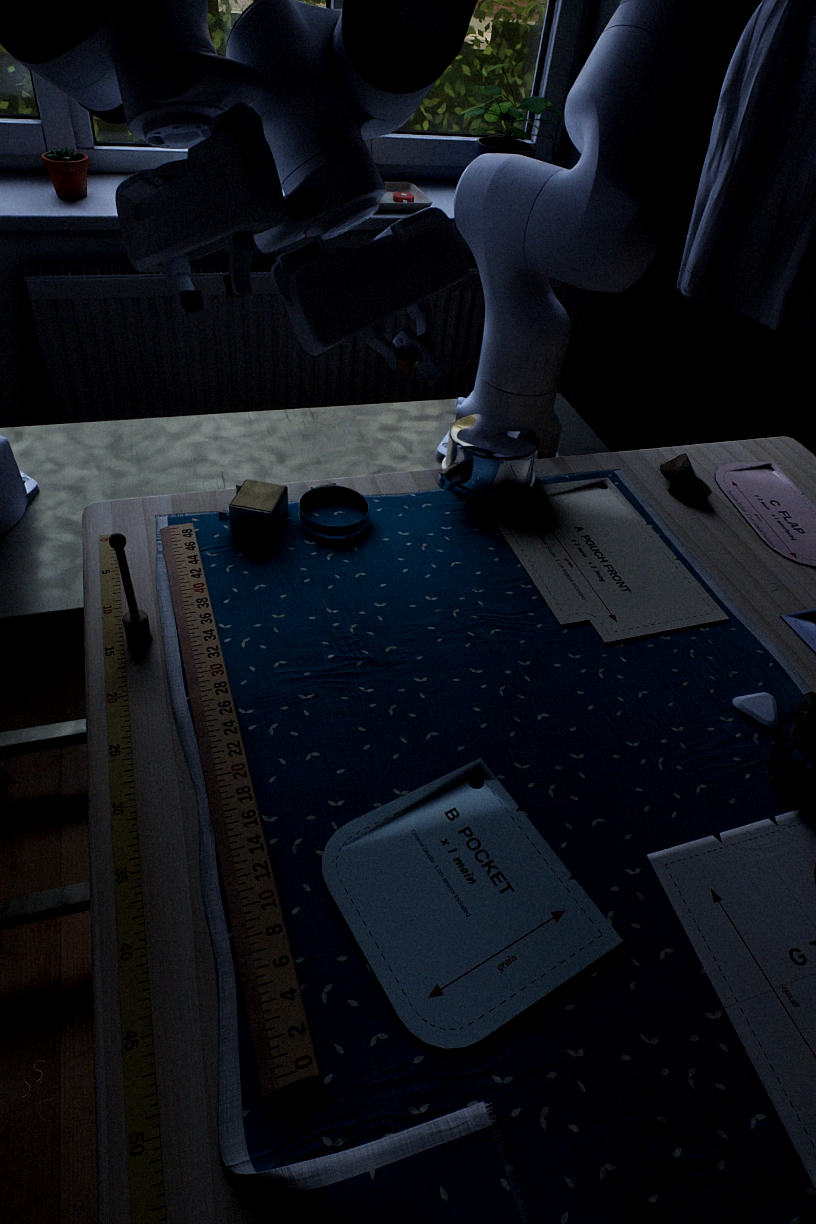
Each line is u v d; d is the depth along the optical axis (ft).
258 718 1.897
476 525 2.574
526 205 2.702
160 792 1.719
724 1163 1.300
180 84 1.931
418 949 1.513
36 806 4.864
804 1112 1.369
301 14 2.116
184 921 1.513
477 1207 1.218
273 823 1.690
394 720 1.936
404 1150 1.264
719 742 1.989
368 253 2.289
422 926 1.548
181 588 2.184
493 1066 1.376
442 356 6.294
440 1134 1.287
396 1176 1.232
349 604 2.230
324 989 1.445
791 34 4.771
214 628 2.083
